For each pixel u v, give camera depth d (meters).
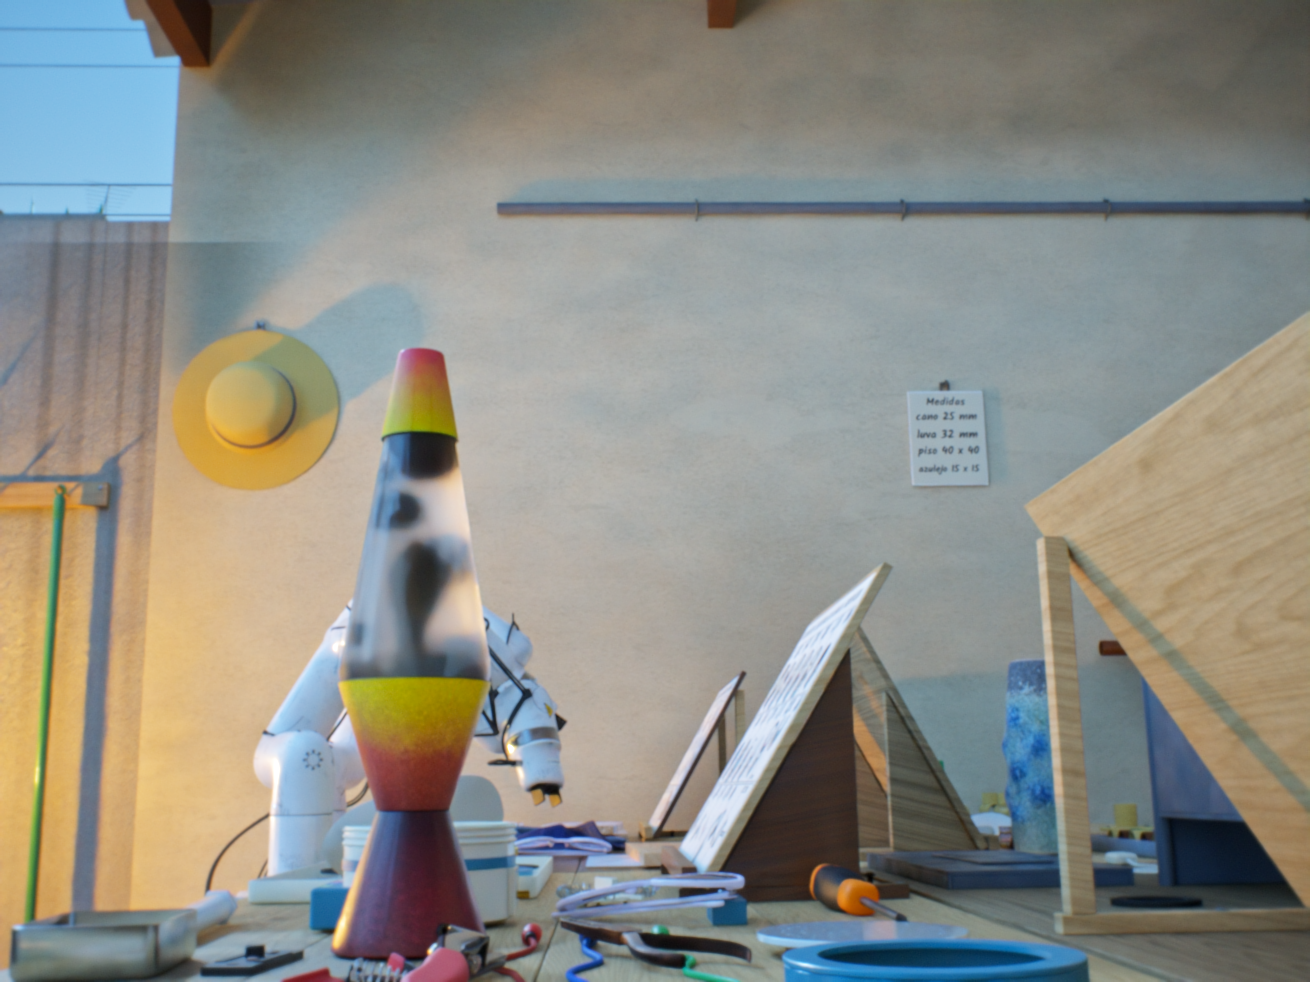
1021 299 3.084
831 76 3.177
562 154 3.116
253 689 2.856
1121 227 3.127
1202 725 0.896
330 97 3.125
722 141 3.136
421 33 3.164
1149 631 0.887
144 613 2.879
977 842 1.739
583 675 2.885
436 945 0.679
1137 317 3.085
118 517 2.918
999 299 3.082
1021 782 1.843
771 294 3.066
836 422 3.013
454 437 0.898
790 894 1.167
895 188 3.127
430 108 3.128
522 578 2.921
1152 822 2.864
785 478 2.984
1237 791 0.905
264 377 2.887
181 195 3.066
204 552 2.909
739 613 2.922
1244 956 0.757
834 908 1.058
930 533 2.970
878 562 2.954
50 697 2.786
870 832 2.138
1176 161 3.164
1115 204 3.110
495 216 3.081
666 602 2.921
